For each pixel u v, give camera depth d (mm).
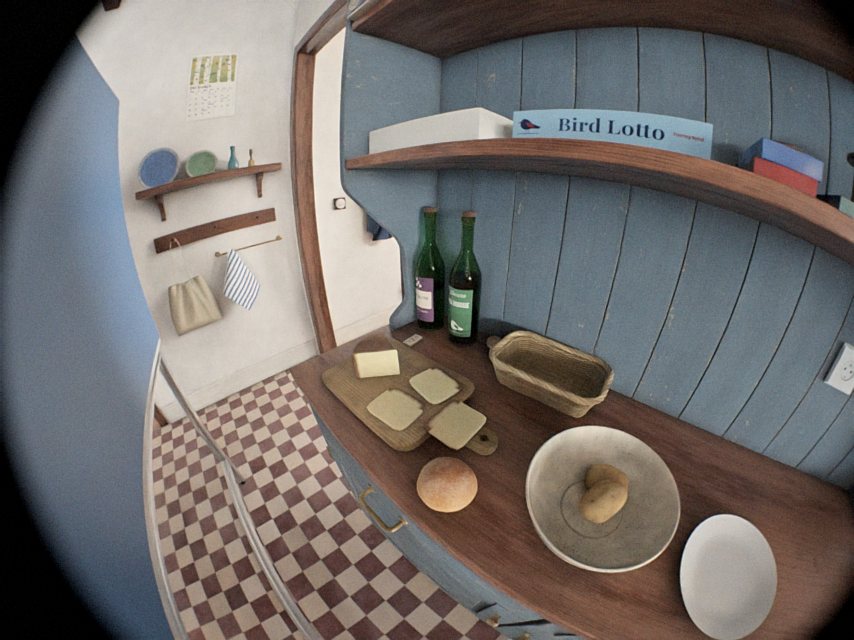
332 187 1662
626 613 155
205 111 812
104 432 160
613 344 489
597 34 283
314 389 487
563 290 528
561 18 274
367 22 299
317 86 1249
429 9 279
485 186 562
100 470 115
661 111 288
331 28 781
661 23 198
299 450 1215
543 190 482
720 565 160
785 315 245
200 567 491
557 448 344
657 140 192
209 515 728
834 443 164
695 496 274
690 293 362
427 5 266
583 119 233
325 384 495
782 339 255
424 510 301
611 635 135
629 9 197
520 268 578
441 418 424
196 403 1254
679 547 211
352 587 663
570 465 339
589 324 512
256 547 576
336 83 1330
